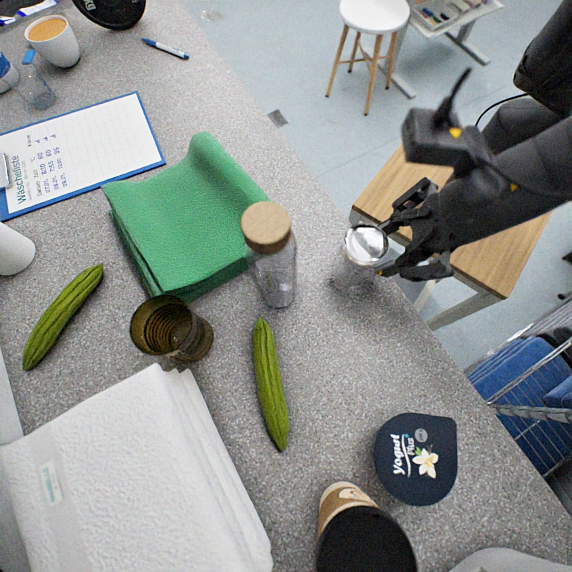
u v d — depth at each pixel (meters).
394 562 0.273
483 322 1.407
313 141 1.778
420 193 0.391
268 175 0.596
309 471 0.423
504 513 0.405
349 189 1.661
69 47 0.664
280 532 0.399
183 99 0.668
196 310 0.502
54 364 0.473
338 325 0.494
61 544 0.270
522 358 1.026
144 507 0.279
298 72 1.981
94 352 0.479
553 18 0.363
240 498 0.360
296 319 0.497
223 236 0.501
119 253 0.538
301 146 1.765
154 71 0.699
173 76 0.693
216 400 0.455
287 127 1.815
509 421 0.958
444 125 0.240
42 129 0.633
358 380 0.465
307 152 1.749
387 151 1.753
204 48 0.726
